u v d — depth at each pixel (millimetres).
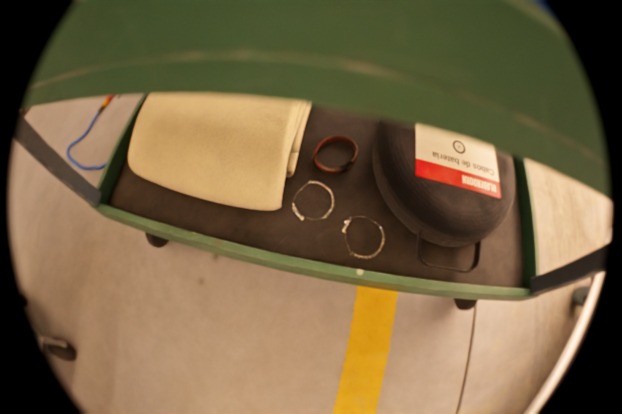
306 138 459
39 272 543
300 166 438
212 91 90
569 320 470
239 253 350
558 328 468
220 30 65
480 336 496
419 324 521
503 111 66
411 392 461
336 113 480
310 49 68
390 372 483
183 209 412
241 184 372
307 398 466
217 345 509
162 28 64
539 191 638
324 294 553
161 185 413
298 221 403
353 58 68
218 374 483
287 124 366
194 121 374
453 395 446
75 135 756
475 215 325
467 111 72
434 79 66
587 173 69
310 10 57
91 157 707
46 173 695
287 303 547
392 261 378
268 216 406
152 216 408
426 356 491
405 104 78
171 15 60
